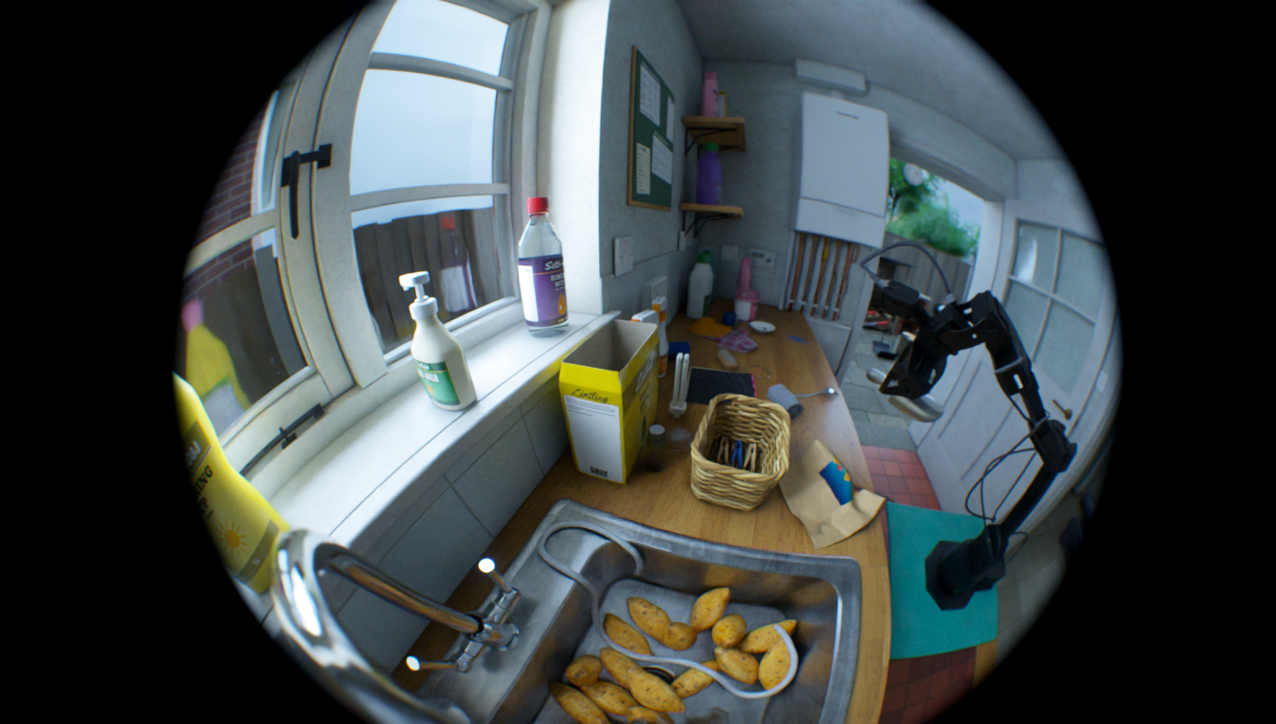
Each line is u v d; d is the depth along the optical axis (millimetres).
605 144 417
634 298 726
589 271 535
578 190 456
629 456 444
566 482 461
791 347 987
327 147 96
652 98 497
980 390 941
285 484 118
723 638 270
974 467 850
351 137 119
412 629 154
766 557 329
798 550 334
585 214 477
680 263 1137
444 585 230
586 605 332
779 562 319
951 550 288
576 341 459
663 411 651
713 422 519
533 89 335
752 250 1339
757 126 1005
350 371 245
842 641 180
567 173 443
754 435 525
